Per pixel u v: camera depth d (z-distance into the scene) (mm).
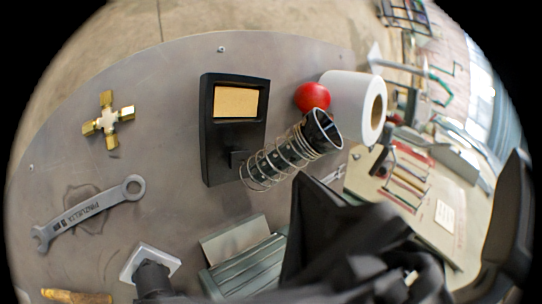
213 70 146
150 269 197
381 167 715
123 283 202
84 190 111
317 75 240
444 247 417
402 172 773
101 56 218
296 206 100
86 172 105
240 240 314
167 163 180
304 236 93
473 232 429
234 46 137
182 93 143
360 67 1480
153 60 94
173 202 213
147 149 153
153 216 200
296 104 230
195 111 167
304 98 209
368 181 741
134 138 134
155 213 201
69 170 84
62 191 83
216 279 239
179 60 113
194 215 249
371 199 654
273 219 394
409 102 1294
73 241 113
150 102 124
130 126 124
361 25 973
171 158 180
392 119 1480
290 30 777
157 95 125
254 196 314
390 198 643
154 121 141
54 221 78
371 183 728
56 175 69
